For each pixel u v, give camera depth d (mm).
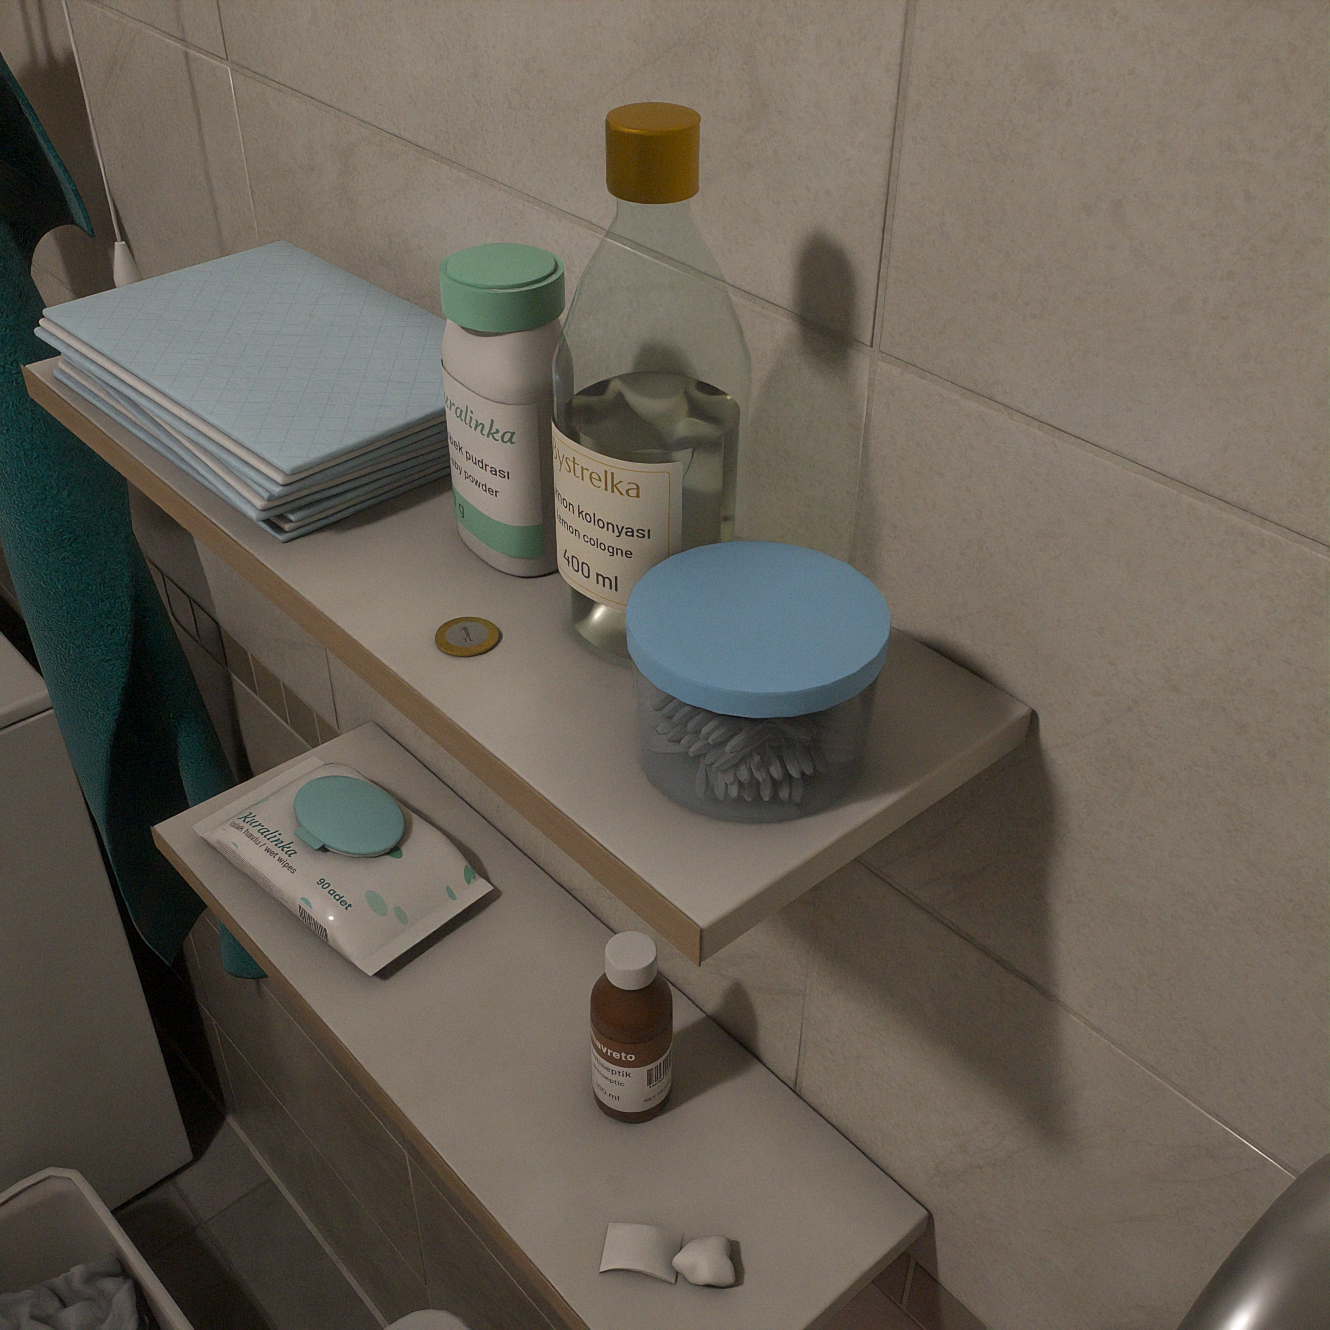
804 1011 795
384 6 715
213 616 1284
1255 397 448
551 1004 879
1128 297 467
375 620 608
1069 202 469
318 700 1170
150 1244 1970
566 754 541
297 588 626
